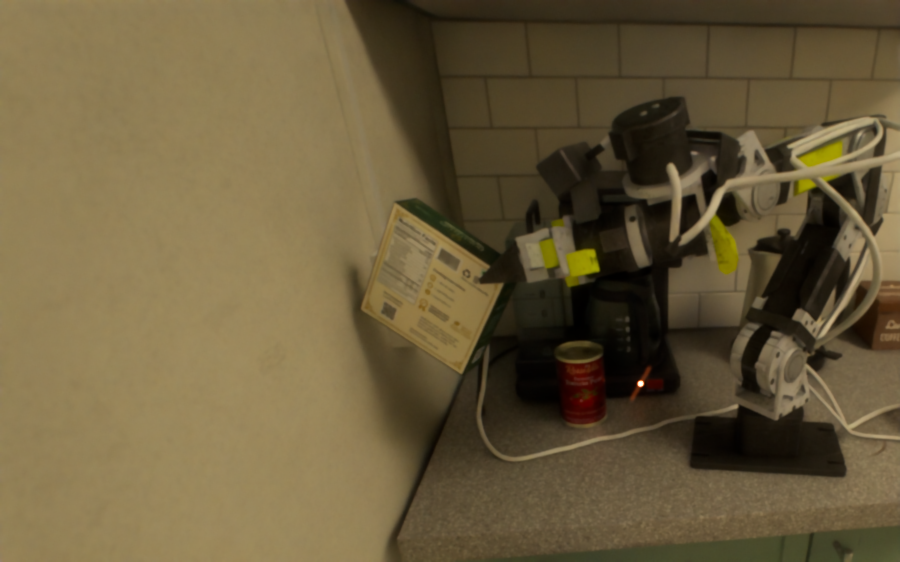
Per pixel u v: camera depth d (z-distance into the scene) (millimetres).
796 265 713
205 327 378
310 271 521
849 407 917
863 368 1047
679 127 456
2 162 252
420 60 906
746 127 1028
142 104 336
